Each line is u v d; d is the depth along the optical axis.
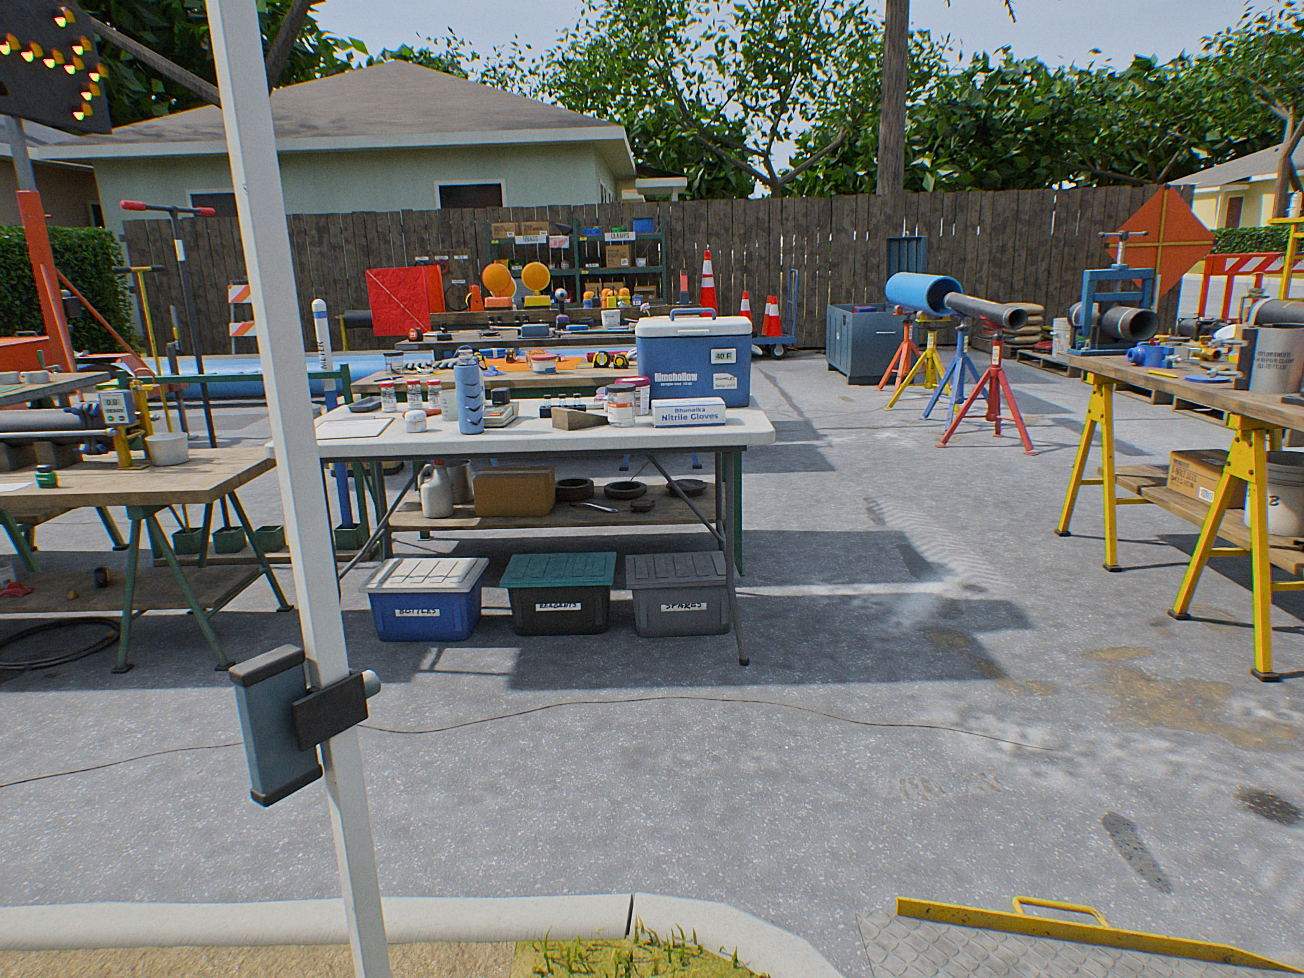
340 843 1.057
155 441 2.922
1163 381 2.928
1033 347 9.883
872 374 7.989
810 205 10.257
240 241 10.436
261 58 0.839
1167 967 1.493
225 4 0.805
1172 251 9.656
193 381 3.620
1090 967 1.463
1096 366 3.377
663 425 2.599
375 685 1.051
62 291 5.823
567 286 10.541
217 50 0.820
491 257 9.856
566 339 4.975
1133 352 3.211
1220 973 1.500
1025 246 10.358
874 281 10.487
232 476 2.785
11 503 2.653
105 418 2.826
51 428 2.918
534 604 2.973
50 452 2.931
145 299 3.622
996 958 1.447
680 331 2.797
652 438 2.524
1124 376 3.174
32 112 5.383
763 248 10.396
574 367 3.546
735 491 3.420
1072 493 3.740
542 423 2.734
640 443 2.528
